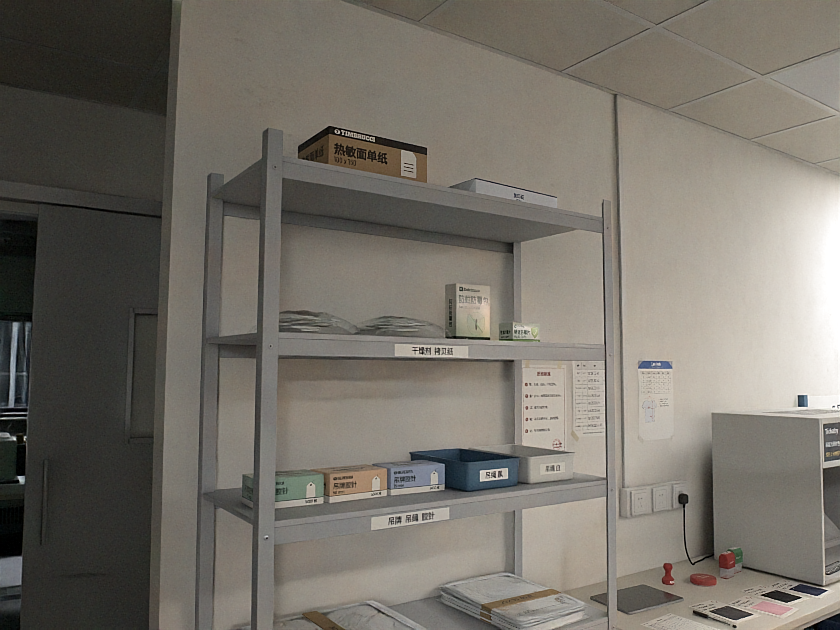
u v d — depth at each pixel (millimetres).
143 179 2723
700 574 2328
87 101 2621
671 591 2215
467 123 2130
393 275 1939
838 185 3537
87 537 2477
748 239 2998
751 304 2977
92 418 2516
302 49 1823
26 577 2357
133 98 2598
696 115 2748
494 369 2125
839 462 2334
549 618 1684
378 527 1402
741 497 2487
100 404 2535
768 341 3037
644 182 2607
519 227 1943
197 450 1600
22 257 6358
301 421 1752
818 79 2371
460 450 1898
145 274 2657
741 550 2431
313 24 1847
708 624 1918
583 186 2411
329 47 1871
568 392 2300
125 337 2601
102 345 2552
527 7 1939
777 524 2368
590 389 2358
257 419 1287
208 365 1592
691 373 2695
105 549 2509
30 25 2035
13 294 6308
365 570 1826
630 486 2447
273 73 1772
